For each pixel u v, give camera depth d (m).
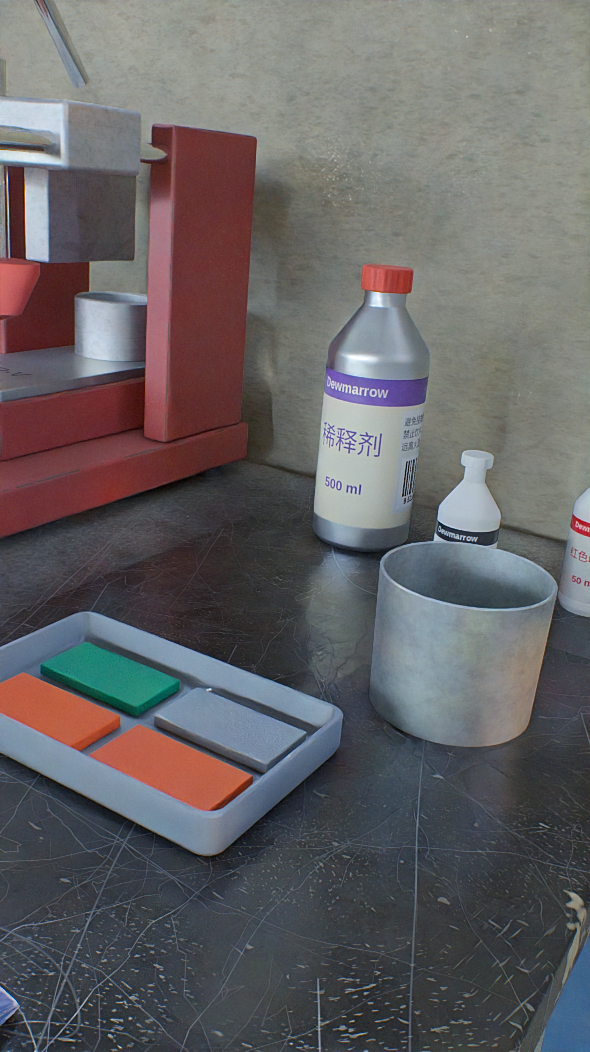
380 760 0.425
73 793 0.386
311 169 0.779
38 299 0.810
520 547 0.699
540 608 0.427
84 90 0.884
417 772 0.419
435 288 0.747
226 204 0.717
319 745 0.407
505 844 0.377
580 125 0.662
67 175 0.691
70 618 0.491
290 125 0.780
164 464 0.726
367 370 0.623
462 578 0.499
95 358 0.767
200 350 0.733
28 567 0.597
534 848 0.376
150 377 0.715
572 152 0.669
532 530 0.752
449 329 0.749
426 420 0.778
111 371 0.728
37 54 0.903
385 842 0.372
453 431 0.768
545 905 0.346
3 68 0.630
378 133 0.741
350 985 0.304
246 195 0.735
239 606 0.566
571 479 0.725
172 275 0.684
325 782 0.406
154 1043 0.279
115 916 0.325
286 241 0.808
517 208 0.698
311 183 0.782
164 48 0.826
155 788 0.377
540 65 0.666
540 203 0.688
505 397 0.738
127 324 0.758
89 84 0.879
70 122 0.570
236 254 0.742
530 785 0.416
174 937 0.318
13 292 0.661
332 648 0.524
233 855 0.358
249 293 0.840
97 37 0.861
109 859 0.351
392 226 0.753
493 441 0.752
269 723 0.428
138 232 0.890
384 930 0.328
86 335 0.766
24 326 0.804
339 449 0.648
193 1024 0.286
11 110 0.586
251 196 0.740
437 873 0.358
